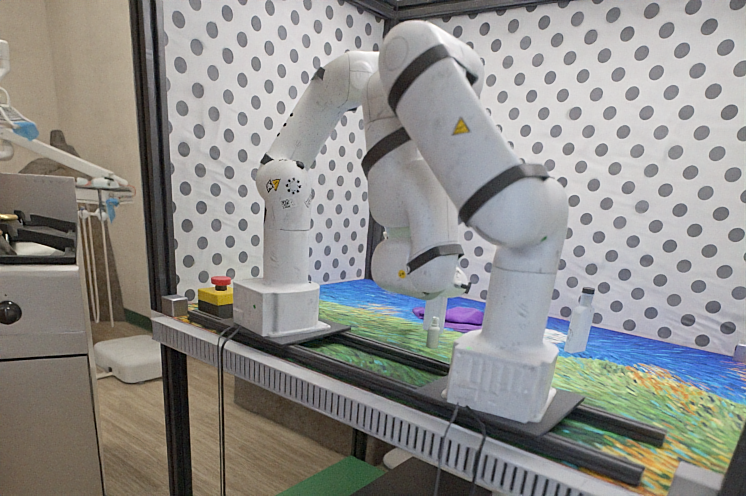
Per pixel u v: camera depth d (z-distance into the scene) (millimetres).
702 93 1031
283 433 2437
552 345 696
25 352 1224
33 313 1216
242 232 1217
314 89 920
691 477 521
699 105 1038
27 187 1761
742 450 484
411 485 1315
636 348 1100
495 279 653
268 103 1173
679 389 877
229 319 968
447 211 681
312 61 1235
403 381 811
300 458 2235
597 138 1164
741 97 996
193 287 1156
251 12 1079
